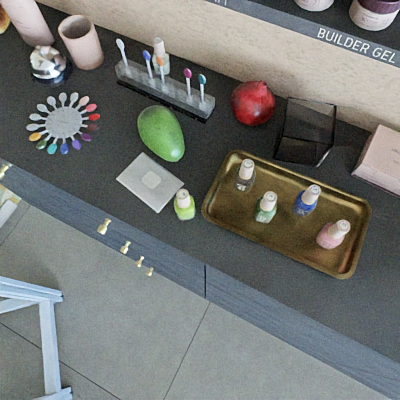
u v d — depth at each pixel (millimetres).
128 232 662
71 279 1355
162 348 1251
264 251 519
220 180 556
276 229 528
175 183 566
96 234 1084
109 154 591
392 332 472
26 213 1468
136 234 632
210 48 615
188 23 588
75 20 623
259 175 564
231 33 562
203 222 539
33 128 610
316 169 571
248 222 534
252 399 1183
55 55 628
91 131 610
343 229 450
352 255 499
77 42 598
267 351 1239
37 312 1310
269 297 498
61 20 718
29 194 1001
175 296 1321
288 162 577
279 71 583
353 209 538
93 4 666
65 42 607
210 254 520
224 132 603
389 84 501
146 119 536
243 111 556
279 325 799
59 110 626
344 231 448
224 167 554
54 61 625
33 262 1385
